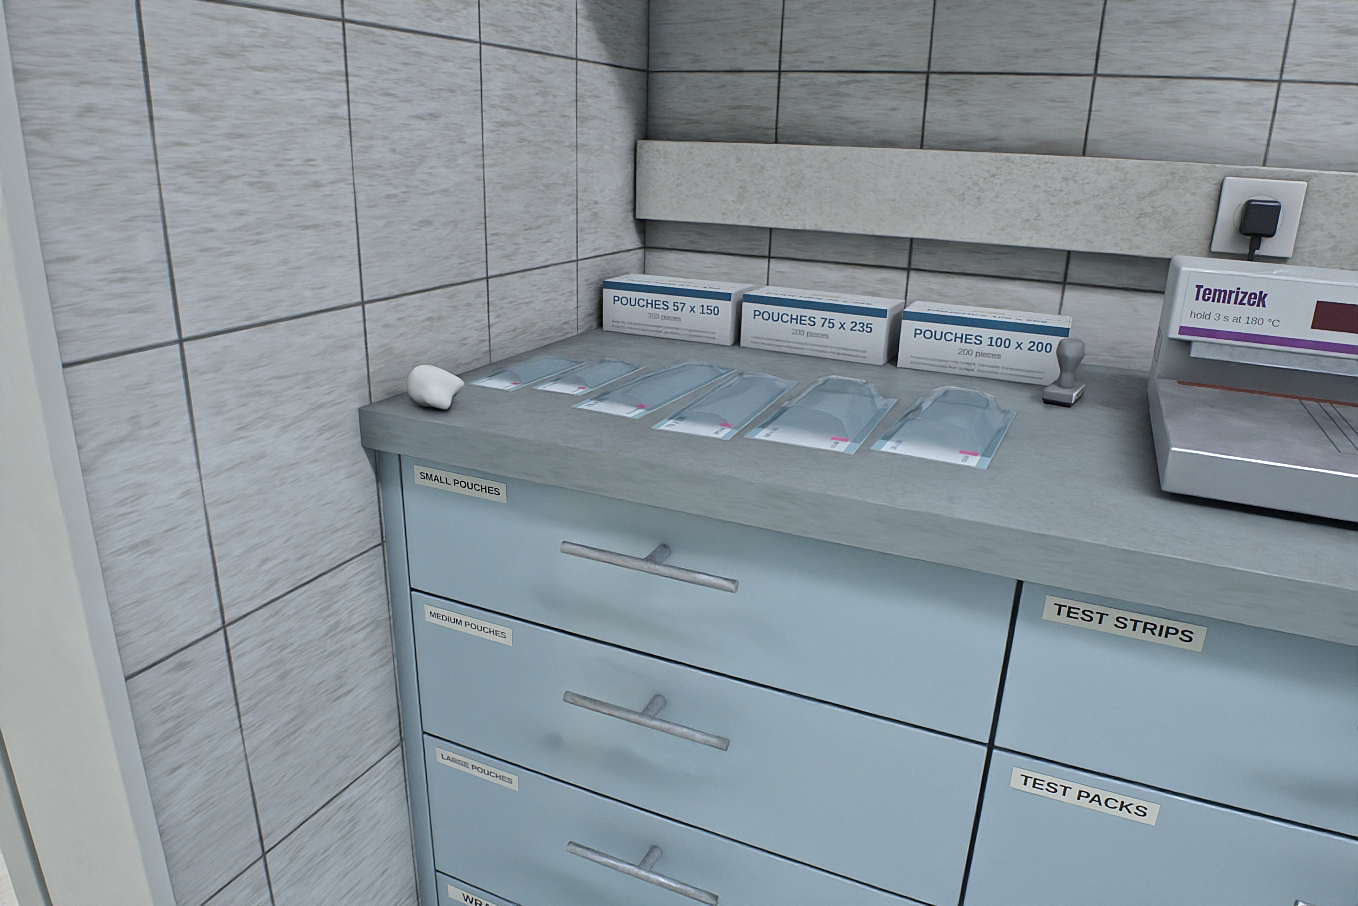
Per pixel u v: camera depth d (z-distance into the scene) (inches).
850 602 29.05
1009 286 46.16
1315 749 24.28
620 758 35.16
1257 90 39.24
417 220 35.76
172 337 26.74
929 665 28.51
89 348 24.43
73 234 23.48
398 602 37.88
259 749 32.50
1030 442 32.78
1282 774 24.85
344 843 37.64
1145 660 25.61
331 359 32.81
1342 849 24.70
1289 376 33.58
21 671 27.92
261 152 28.52
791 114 48.26
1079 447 32.39
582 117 45.51
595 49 45.53
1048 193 42.52
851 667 29.71
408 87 34.02
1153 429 32.84
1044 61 42.52
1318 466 25.56
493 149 39.40
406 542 36.80
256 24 27.48
